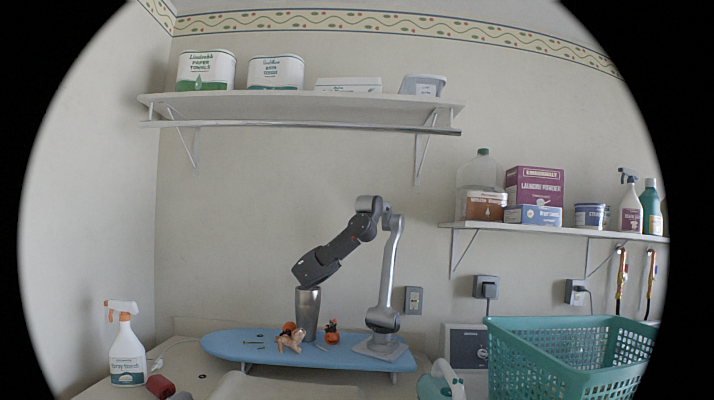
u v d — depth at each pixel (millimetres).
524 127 1162
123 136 972
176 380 852
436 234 1192
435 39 1148
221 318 1227
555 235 1183
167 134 1189
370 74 1162
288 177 1191
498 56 1147
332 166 1185
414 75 908
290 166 1188
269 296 1218
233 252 1211
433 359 1220
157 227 1211
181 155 1193
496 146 1169
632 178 953
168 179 1199
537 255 1189
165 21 1090
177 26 1162
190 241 1211
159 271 1221
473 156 1173
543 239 1185
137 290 1112
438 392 755
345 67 1163
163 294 1226
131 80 966
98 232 894
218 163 1192
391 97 874
